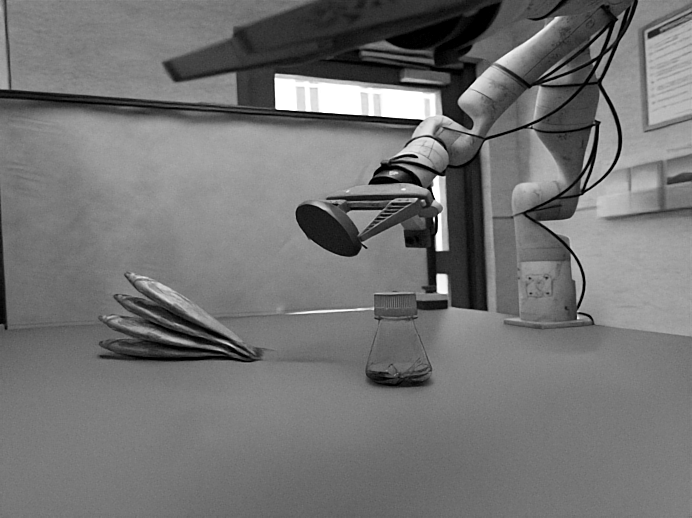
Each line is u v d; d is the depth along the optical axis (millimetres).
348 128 1442
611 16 706
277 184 1380
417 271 1516
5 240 1179
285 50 243
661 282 1753
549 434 357
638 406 418
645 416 391
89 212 1226
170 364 670
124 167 1263
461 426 381
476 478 288
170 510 260
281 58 242
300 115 1365
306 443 354
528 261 950
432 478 290
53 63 1743
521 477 288
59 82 1748
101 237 1233
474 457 319
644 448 326
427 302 1348
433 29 272
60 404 479
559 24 706
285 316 1292
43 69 1732
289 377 569
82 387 549
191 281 1303
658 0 1716
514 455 321
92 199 1229
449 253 2364
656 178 1718
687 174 1630
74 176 1220
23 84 1712
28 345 890
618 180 1865
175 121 1299
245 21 1962
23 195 1194
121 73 1813
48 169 1209
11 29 1703
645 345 709
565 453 321
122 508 264
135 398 494
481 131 780
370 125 1468
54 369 658
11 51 1702
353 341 829
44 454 347
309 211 617
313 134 1411
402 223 765
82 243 1223
